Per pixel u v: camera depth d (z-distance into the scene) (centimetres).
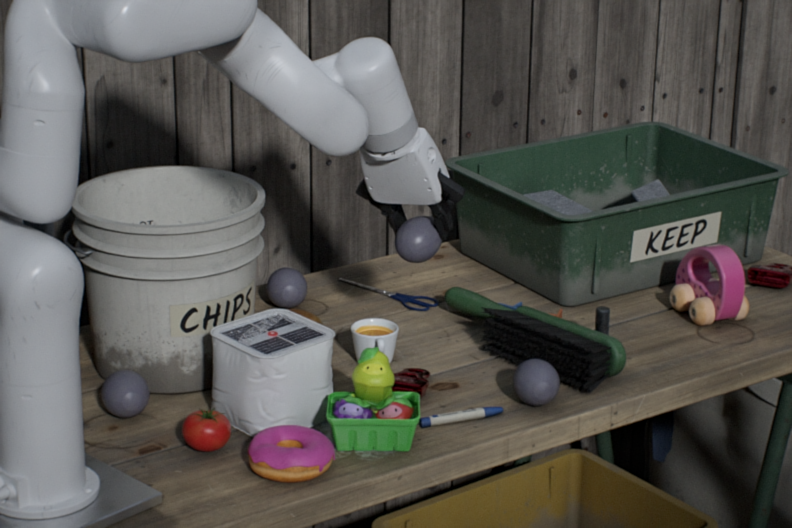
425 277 277.8
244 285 237.5
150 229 226.5
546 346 243.2
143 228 226.6
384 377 221.7
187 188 249.8
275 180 277.9
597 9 305.1
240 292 236.9
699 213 273.7
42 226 229.1
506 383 241.8
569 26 302.7
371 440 221.6
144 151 263.1
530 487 296.2
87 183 242.2
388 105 222.1
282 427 220.0
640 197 288.0
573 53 305.0
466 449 223.7
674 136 300.7
